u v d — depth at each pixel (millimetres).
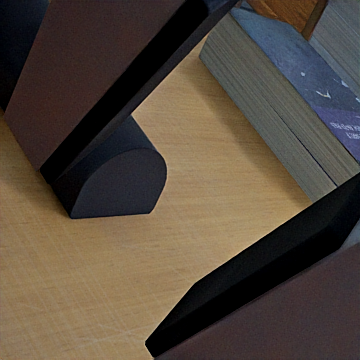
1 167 388
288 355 78
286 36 676
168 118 536
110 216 414
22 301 332
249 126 611
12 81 413
